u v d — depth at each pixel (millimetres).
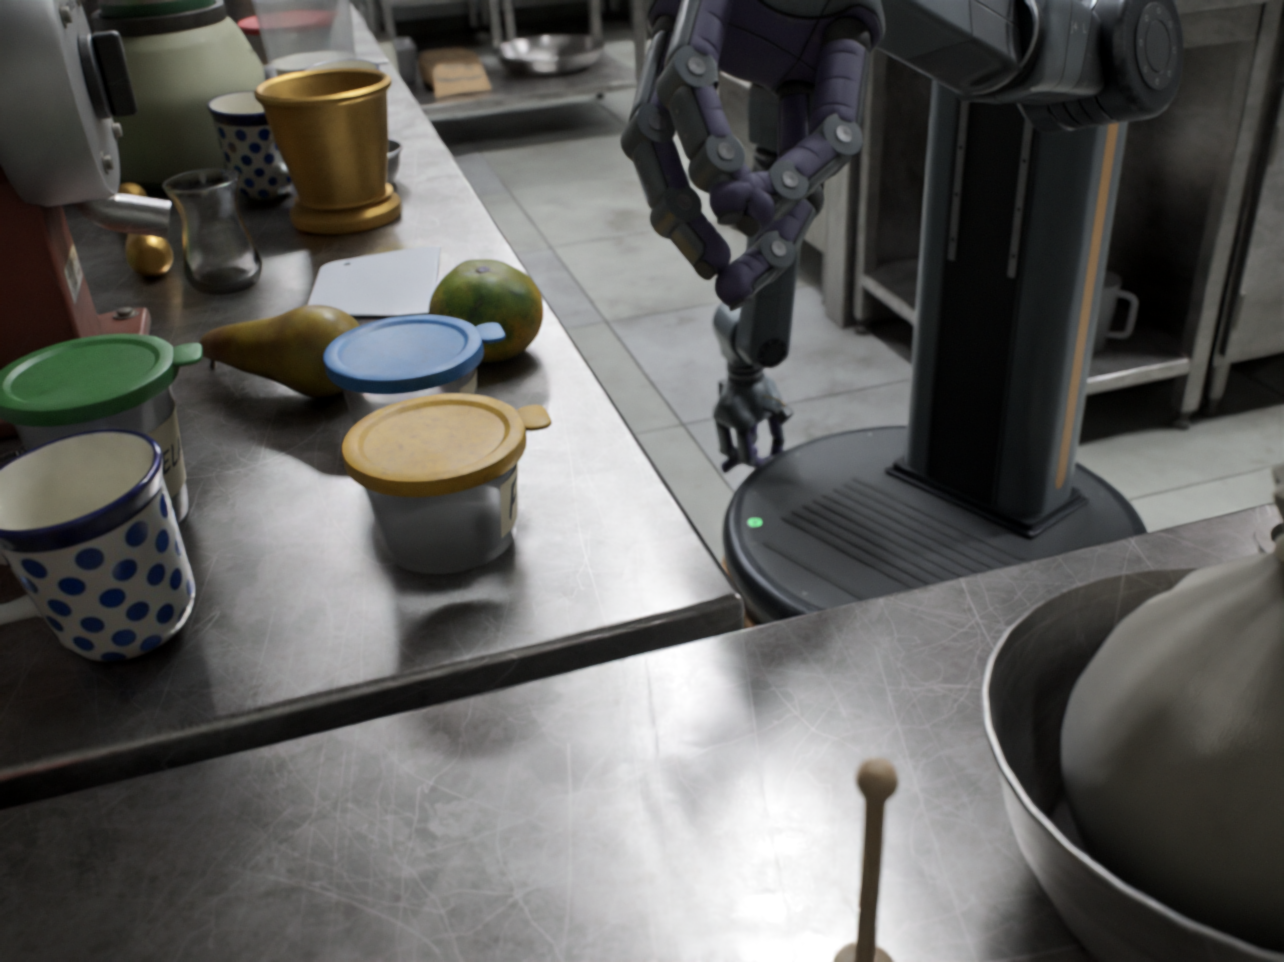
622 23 6529
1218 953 333
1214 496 2188
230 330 802
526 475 701
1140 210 2460
